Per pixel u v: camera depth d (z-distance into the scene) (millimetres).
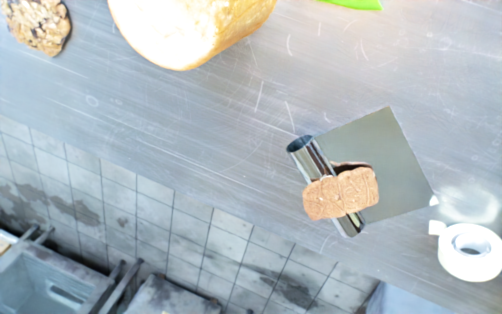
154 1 273
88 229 2388
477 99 329
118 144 524
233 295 2255
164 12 275
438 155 372
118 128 505
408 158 383
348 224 426
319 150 399
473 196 385
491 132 341
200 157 485
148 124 482
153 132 487
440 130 356
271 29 356
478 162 362
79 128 533
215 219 1900
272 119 414
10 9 432
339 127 381
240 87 404
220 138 455
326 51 350
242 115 424
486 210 389
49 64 480
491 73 313
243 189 492
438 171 382
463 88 328
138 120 484
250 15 306
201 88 422
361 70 349
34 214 2516
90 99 492
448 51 315
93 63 454
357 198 404
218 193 512
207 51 284
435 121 353
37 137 2010
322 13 332
